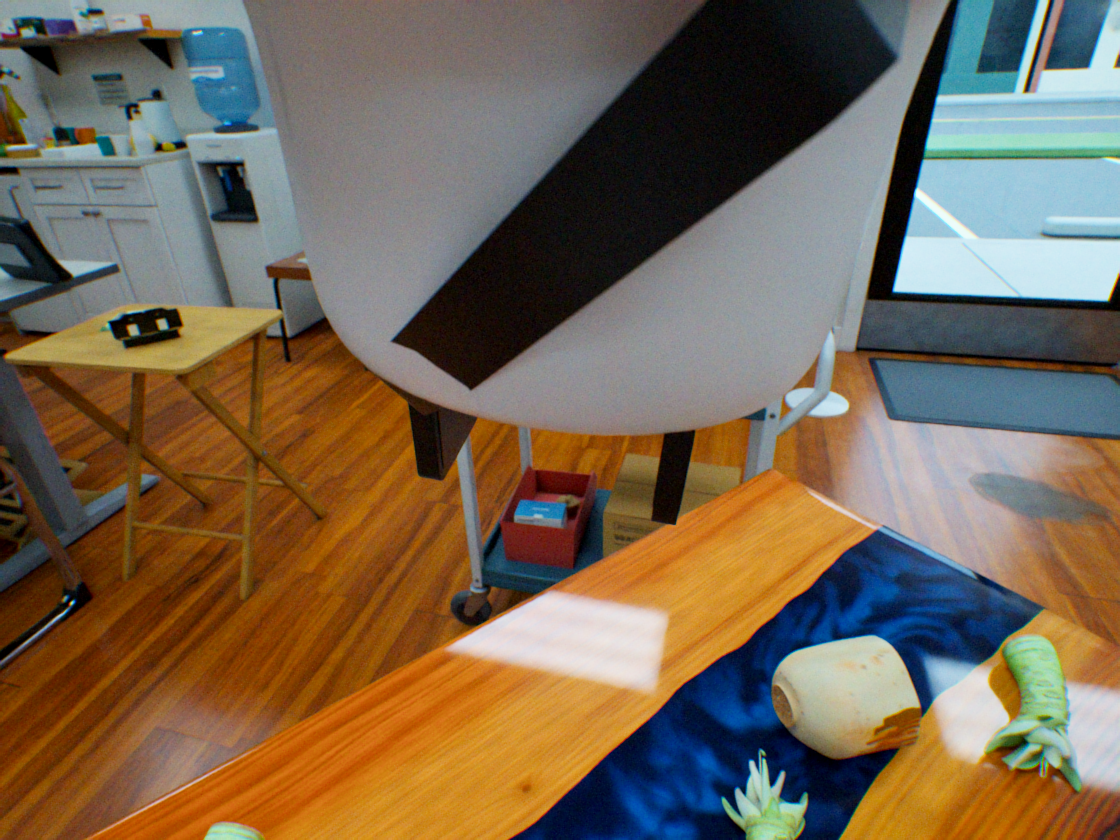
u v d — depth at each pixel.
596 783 0.424
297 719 1.346
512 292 0.062
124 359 1.397
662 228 0.051
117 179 2.864
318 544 1.848
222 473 2.204
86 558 1.834
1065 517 1.822
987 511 1.861
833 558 0.605
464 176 0.060
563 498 1.635
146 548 1.863
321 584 1.702
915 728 0.417
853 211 0.067
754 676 0.493
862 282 2.744
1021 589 1.588
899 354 2.851
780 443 2.233
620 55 0.052
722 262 0.064
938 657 0.502
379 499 2.032
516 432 2.373
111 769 1.264
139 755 1.288
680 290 0.065
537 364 0.071
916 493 1.950
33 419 1.736
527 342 0.067
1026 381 2.561
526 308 0.063
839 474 2.054
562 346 0.069
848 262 0.073
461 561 1.760
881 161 0.066
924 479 2.012
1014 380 2.573
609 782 0.425
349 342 0.086
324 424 2.486
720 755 0.438
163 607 1.650
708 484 1.482
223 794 0.428
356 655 1.489
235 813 0.416
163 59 3.093
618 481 1.506
